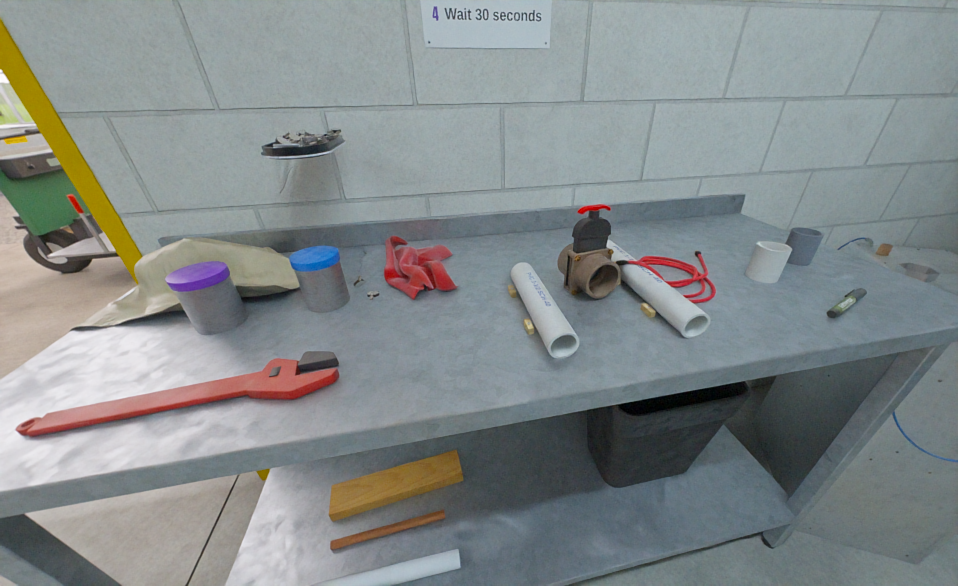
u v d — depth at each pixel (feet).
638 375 1.572
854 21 2.925
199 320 1.830
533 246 2.895
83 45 2.067
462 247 2.896
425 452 3.776
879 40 3.051
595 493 3.367
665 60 2.773
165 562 3.471
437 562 2.784
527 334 1.848
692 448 3.200
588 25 2.545
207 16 2.114
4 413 1.430
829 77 3.127
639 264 2.182
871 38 3.027
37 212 7.814
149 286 2.232
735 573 3.330
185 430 1.345
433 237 3.046
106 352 1.764
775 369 1.707
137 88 2.212
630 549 2.953
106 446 1.288
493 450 3.786
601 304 2.097
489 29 2.430
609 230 2.079
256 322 1.979
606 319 1.959
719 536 3.030
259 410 1.426
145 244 2.666
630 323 1.922
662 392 1.610
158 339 1.853
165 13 2.071
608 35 2.604
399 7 2.277
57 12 1.981
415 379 1.568
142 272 2.216
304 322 1.973
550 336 1.632
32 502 1.184
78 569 1.651
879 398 2.433
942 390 2.514
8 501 1.162
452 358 1.689
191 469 1.256
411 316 2.011
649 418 2.655
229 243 2.439
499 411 1.443
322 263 1.922
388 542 3.024
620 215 3.320
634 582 3.280
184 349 1.777
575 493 3.370
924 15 3.022
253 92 2.341
